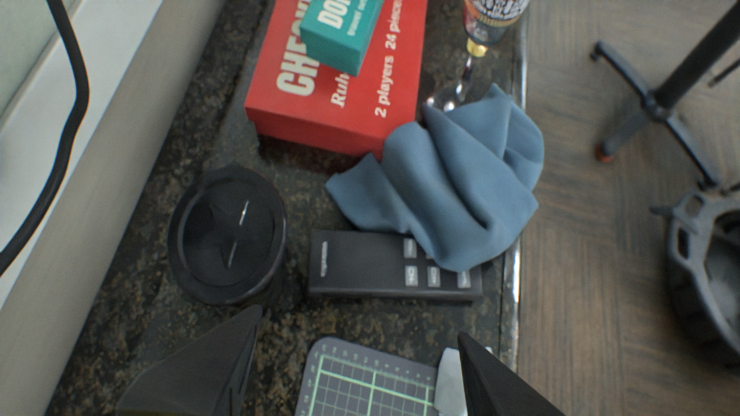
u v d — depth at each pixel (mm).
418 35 440
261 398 332
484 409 138
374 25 432
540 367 1156
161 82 390
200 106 429
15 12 237
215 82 443
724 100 1613
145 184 391
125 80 339
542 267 1271
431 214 365
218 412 109
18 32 240
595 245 1318
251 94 391
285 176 409
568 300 1239
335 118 390
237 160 410
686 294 1171
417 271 364
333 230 392
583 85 1570
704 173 1408
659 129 1525
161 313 349
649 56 1664
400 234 376
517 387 141
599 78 1592
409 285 358
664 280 1295
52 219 289
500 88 479
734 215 1277
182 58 419
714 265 1332
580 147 1458
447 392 332
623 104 1554
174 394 108
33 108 252
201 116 425
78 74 219
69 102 278
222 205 302
